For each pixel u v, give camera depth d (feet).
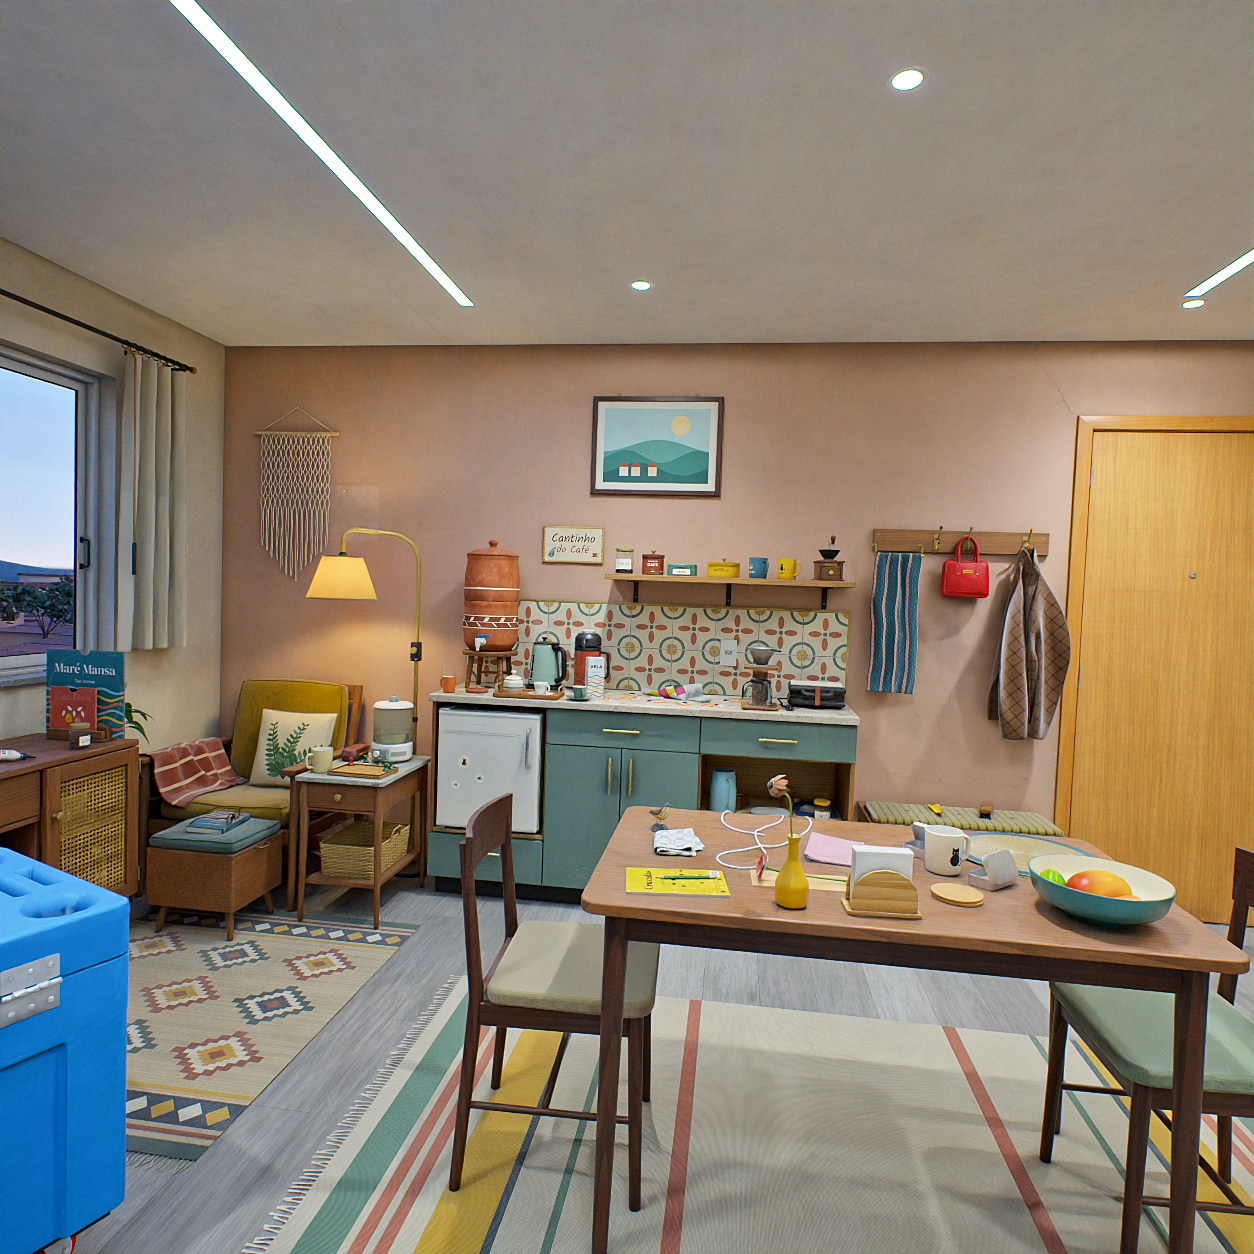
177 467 11.266
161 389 10.933
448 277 9.517
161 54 5.626
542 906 10.929
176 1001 8.137
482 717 10.873
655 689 12.068
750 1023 8.116
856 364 11.520
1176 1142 4.714
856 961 4.942
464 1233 5.362
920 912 4.986
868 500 11.568
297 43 5.458
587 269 9.146
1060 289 9.229
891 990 8.934
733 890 5.242
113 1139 4.881
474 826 6.047
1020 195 7.139
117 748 9.139
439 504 12.465
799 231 8.000
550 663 11.595
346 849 10.199
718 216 7.744
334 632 12.786
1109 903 4.656
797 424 11.666
